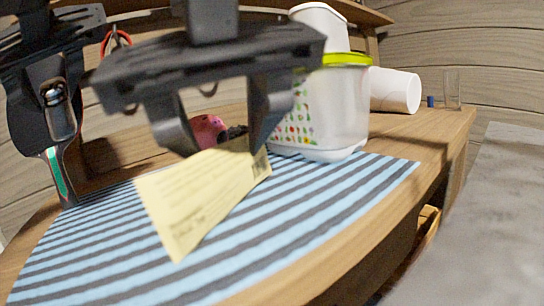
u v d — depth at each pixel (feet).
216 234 0.493
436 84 2.509
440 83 2.448
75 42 0.372
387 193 0.558
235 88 2.029
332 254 0.402
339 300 0.532
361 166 0.775
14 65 0.214
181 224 0.396
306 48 0.421
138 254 0.421
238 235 0.481
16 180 0.860
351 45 2.644
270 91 0.447
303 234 0.454
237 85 2.034
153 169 1.193
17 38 0.191
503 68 1.544
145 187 0.350
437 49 2.287
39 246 0.394
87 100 1.249
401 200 0.568
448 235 0.270
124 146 1.397
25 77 0.319
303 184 0.705
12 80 0.232
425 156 0.768
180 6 0.432
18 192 0.877
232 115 1.896
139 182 0.343
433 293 0.186
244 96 2.102
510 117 1.653
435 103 2.623
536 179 0.291
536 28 0.859
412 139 1.021
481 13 1.482
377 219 0.491
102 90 0.269
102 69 0.274
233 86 2.012
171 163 1.265
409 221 0.738
